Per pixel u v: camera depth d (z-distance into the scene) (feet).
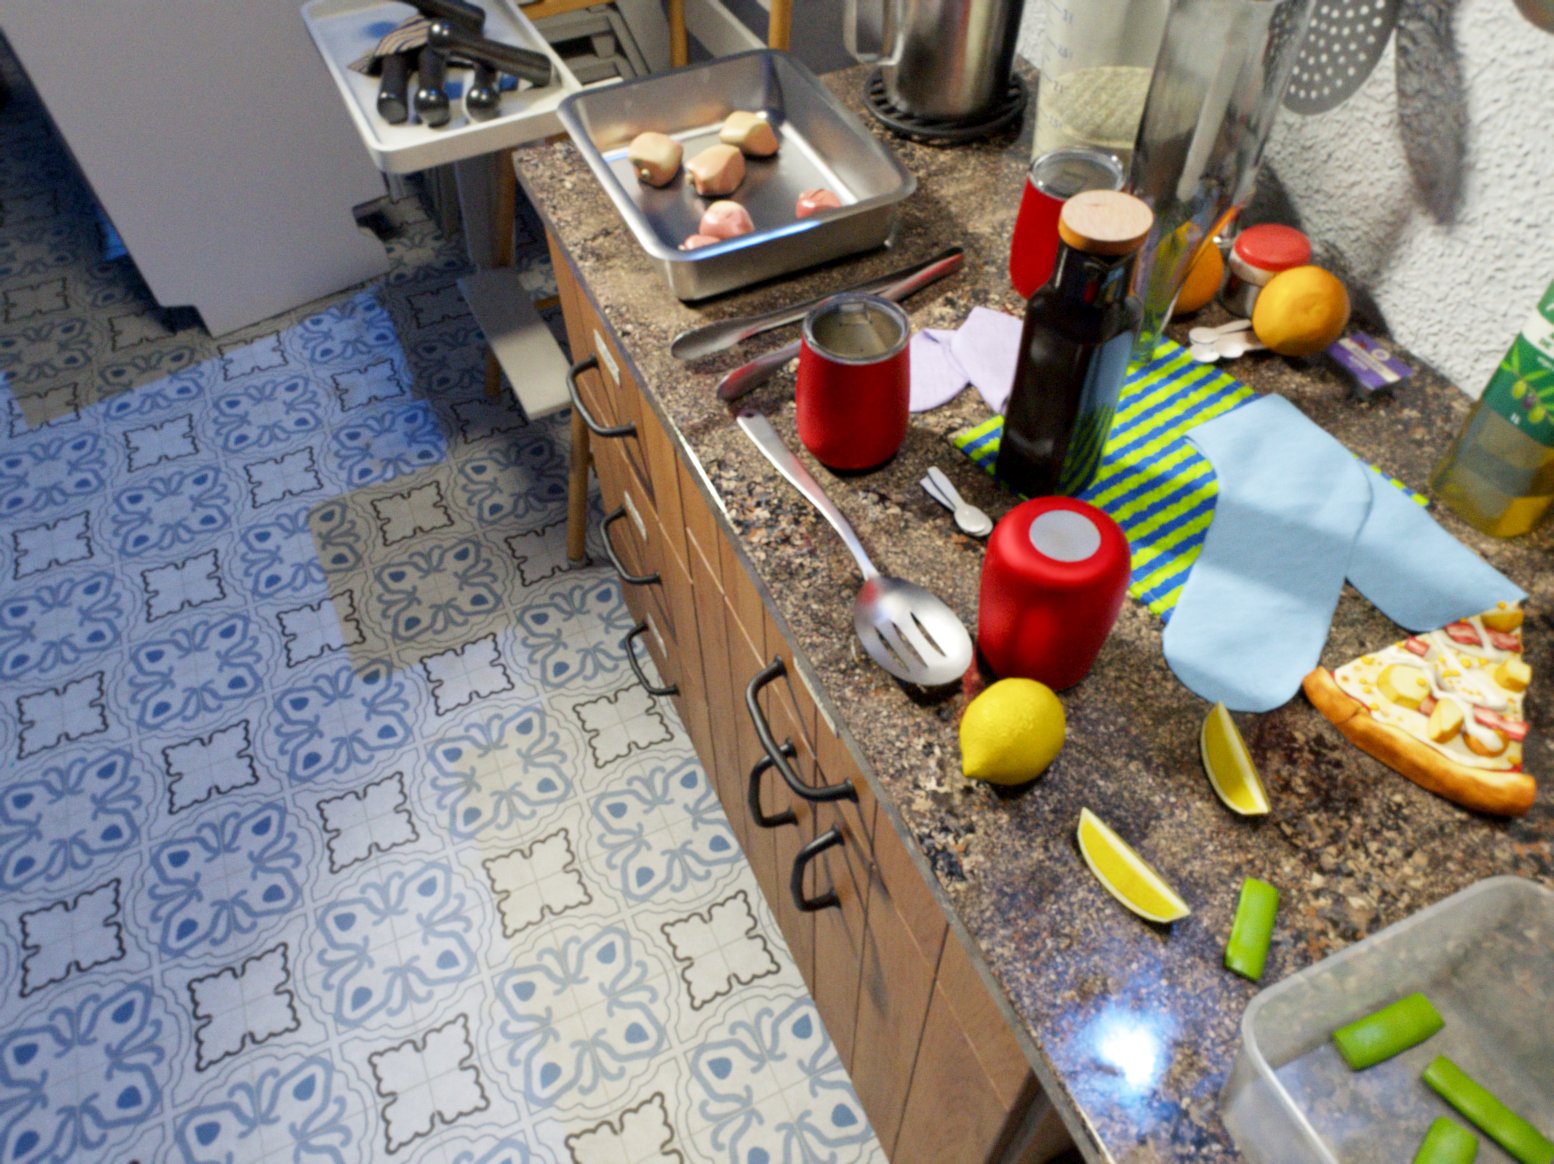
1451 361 3.006
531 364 5.916
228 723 5.773
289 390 7.442
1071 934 2.079
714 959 4.906
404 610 6.215
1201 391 3.003
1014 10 3.619
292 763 5.608
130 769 5.617
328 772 5.568
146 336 7.843
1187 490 2.772
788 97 3.893
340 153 7.499
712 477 2.872
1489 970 2.022
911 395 3.033
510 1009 4.796
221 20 6.627
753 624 3.142
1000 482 2.822
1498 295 2.824
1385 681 2.338
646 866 5.194
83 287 8.223
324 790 5.504
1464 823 2.202
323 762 5.606
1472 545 2.651
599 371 4.091
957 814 2.241
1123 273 2.288
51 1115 4.601
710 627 3.779
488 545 6.508
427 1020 4.779
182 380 7.532
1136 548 2.657
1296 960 2.039
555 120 4.576
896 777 2.298
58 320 7.980
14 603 6.328
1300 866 2.153
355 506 6.740
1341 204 3.158
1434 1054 1.934
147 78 6.593
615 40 6.826
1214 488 2.772
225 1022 4.806
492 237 6.936
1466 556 2.620
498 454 6.997
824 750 2.871
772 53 3.874
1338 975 2.021
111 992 4.908
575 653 5.990
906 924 2.724
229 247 7.459
